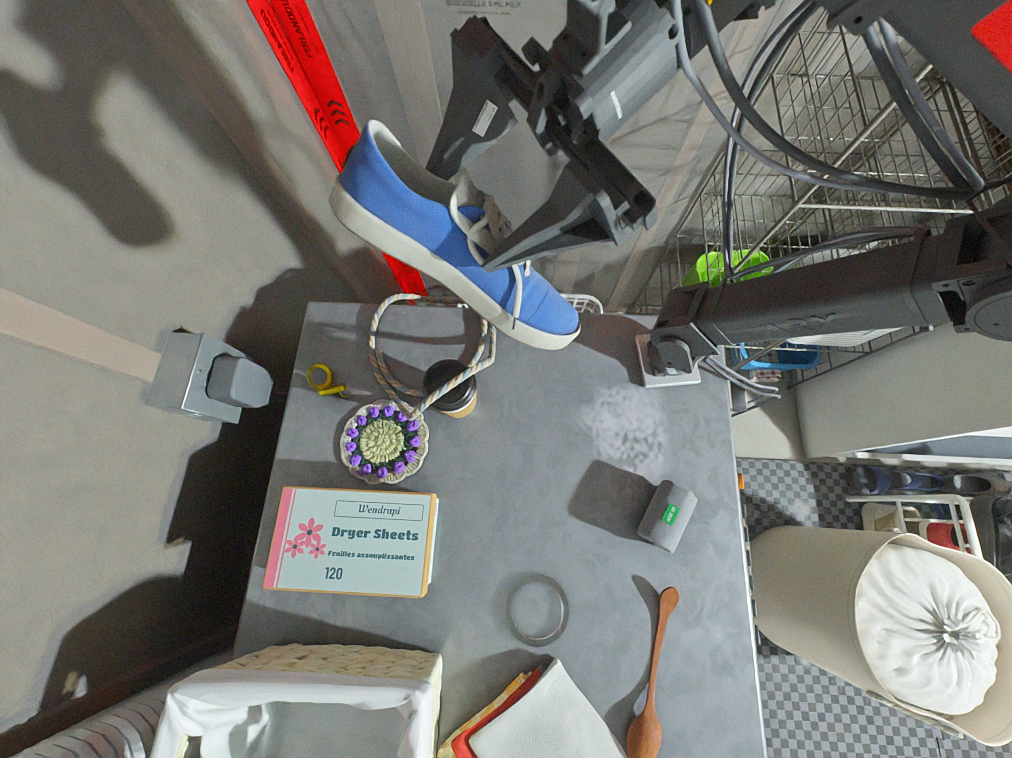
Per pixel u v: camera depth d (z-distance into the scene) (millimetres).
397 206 235
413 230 246
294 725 454
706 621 493
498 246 238
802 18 237
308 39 727
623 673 478
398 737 444
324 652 455
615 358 591
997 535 1030
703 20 193
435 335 604
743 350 1414
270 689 353
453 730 463
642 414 566
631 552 516
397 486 541
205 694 352
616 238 233
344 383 569
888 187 272
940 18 166
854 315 323
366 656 452
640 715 454
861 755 1237
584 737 446
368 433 559
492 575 509
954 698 869
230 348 561
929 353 1071
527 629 492
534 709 446
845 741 1247
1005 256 233
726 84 223
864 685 935
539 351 595
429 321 610
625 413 567
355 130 904
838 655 966
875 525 1382
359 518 471
